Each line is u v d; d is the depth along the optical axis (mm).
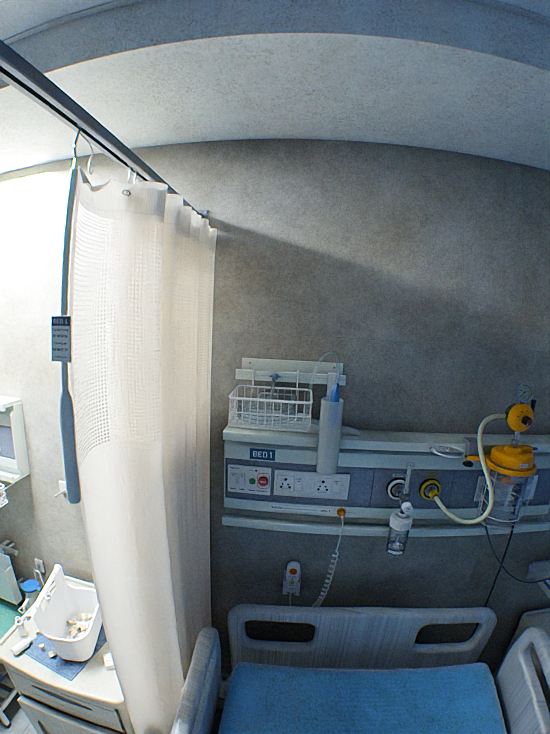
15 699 1105
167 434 756
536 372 979
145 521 694
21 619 906
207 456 1087
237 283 1054
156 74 653
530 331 967
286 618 997
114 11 548
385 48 538
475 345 995
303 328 1049
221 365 1090
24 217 1108
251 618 1011
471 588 1092
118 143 524
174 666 756
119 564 696
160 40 551
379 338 1027
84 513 540
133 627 726
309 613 992
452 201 949
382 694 800
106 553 666
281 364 1065
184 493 866
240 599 1196
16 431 1166
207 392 1106
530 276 946
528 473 786
